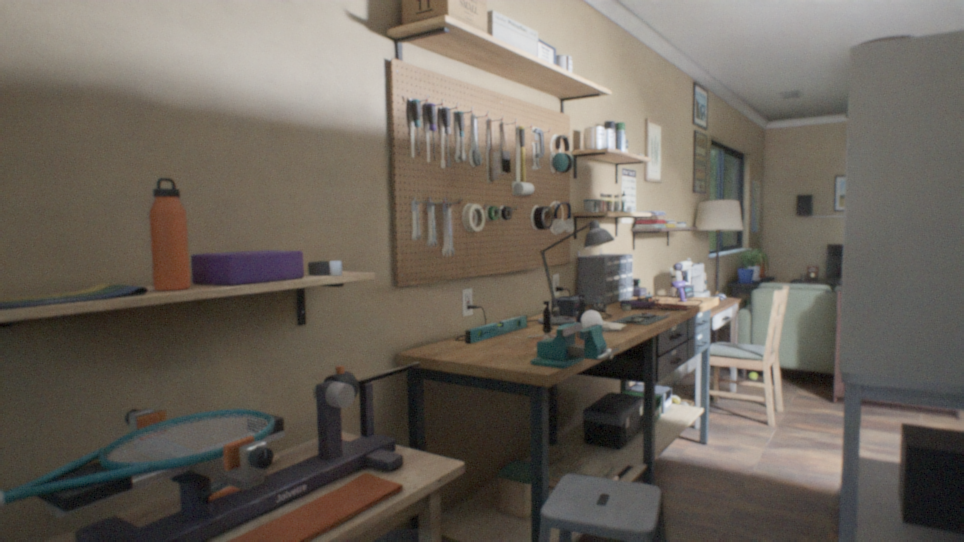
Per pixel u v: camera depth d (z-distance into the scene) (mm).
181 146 1531
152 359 1489
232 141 1648
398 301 2230
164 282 1343
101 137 1376
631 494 1590
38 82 1272
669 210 4911
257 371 1739
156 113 1476
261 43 1712
